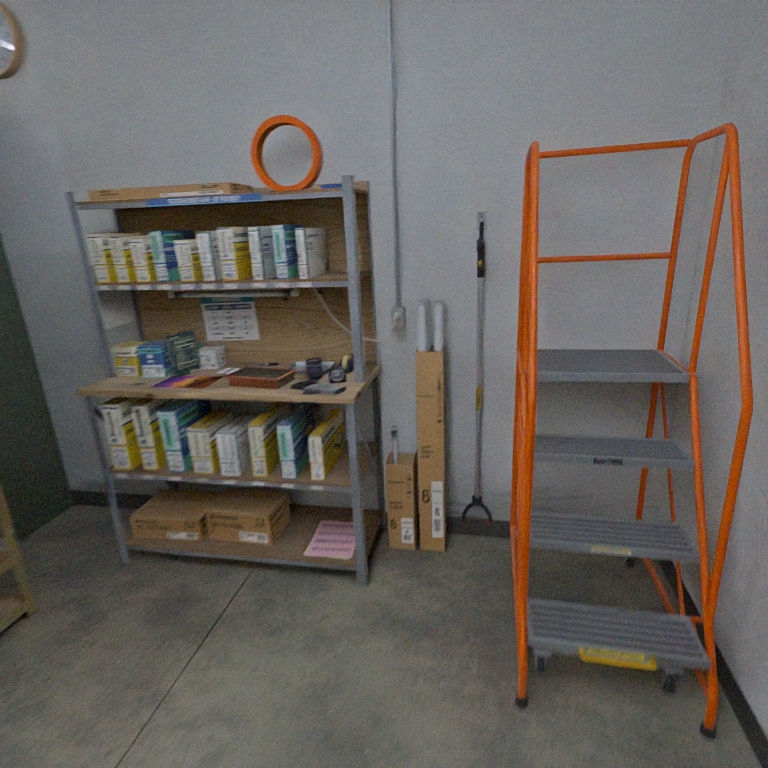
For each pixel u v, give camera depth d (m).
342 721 1.643
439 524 2.407
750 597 1.538
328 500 2.684
